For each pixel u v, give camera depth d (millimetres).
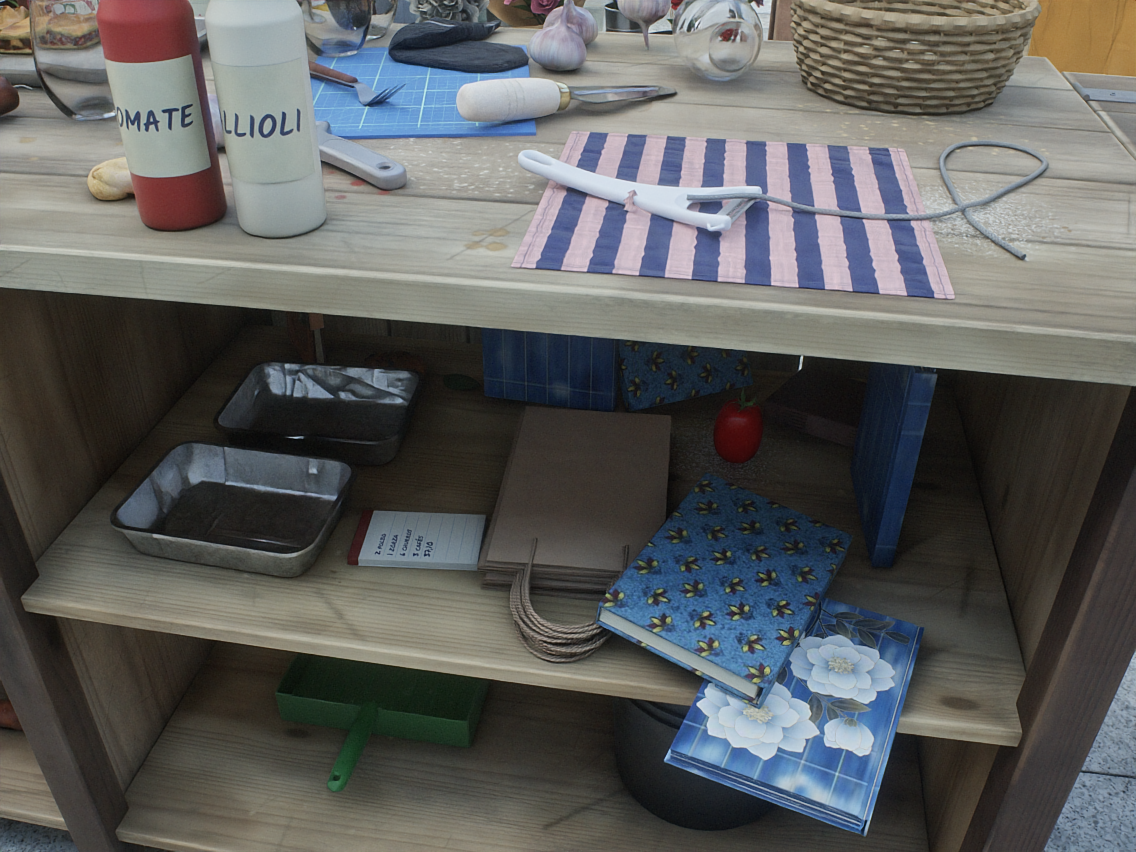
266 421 1193
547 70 1043
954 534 1028
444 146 848
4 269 693
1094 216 733
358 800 1187
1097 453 768
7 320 917
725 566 906
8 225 714
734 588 886
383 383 1212
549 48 1012
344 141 804
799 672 850
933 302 617
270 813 1171
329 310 666
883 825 1160
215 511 1055
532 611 883
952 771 1082
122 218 723
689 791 1111
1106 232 709
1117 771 1385
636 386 1189
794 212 728
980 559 997
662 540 926
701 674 833
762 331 621
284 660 1368
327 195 757
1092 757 1406
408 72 1025
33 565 962
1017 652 894
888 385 958
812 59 948
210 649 1382
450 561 980
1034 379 942
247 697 1314
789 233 699
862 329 609
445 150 839
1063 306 614
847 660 860
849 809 739
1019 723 829
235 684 1332
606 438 1103
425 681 1335
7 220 721
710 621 852
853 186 772
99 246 683
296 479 1070
